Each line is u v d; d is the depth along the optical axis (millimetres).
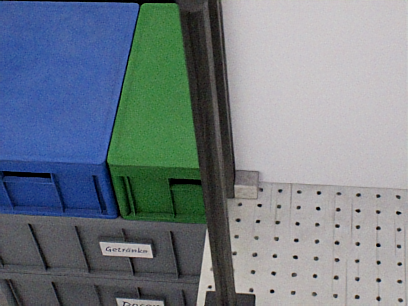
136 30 1787
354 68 1057
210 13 981
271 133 1164
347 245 1167
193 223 1688
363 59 1044
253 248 1177
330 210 1203
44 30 1815
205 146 861
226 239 967
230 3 1007
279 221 1201
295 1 992
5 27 1831
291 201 1218
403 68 1047
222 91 1071
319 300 1120
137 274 1858
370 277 1134
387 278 1131
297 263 1156
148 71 1717
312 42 1035
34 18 1841
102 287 1925
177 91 1677
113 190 1661
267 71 1080
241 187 1210
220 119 1109
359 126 1132
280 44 1044
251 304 1112
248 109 1135
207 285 1148
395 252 1154
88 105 1675
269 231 1191
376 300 1113
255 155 1201
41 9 1856
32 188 1682
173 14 1811
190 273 1839
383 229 1177
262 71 1081
